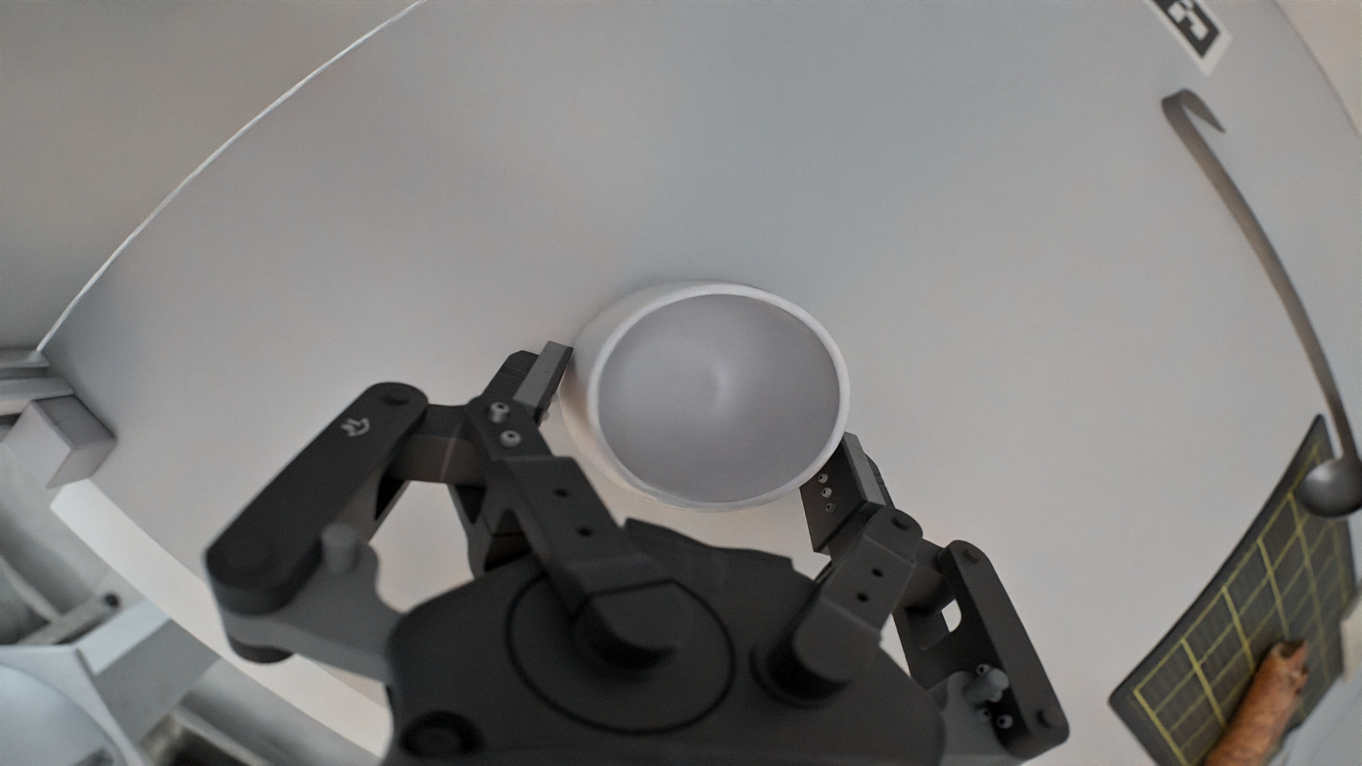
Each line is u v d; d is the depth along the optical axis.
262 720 1.033
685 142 0.208
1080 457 0.251
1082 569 0.259
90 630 0.950
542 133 0.200
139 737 0.411
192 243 0.182
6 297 0.138
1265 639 0.309
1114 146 0.242
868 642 0.079
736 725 0.069
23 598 0.744
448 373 0.203
